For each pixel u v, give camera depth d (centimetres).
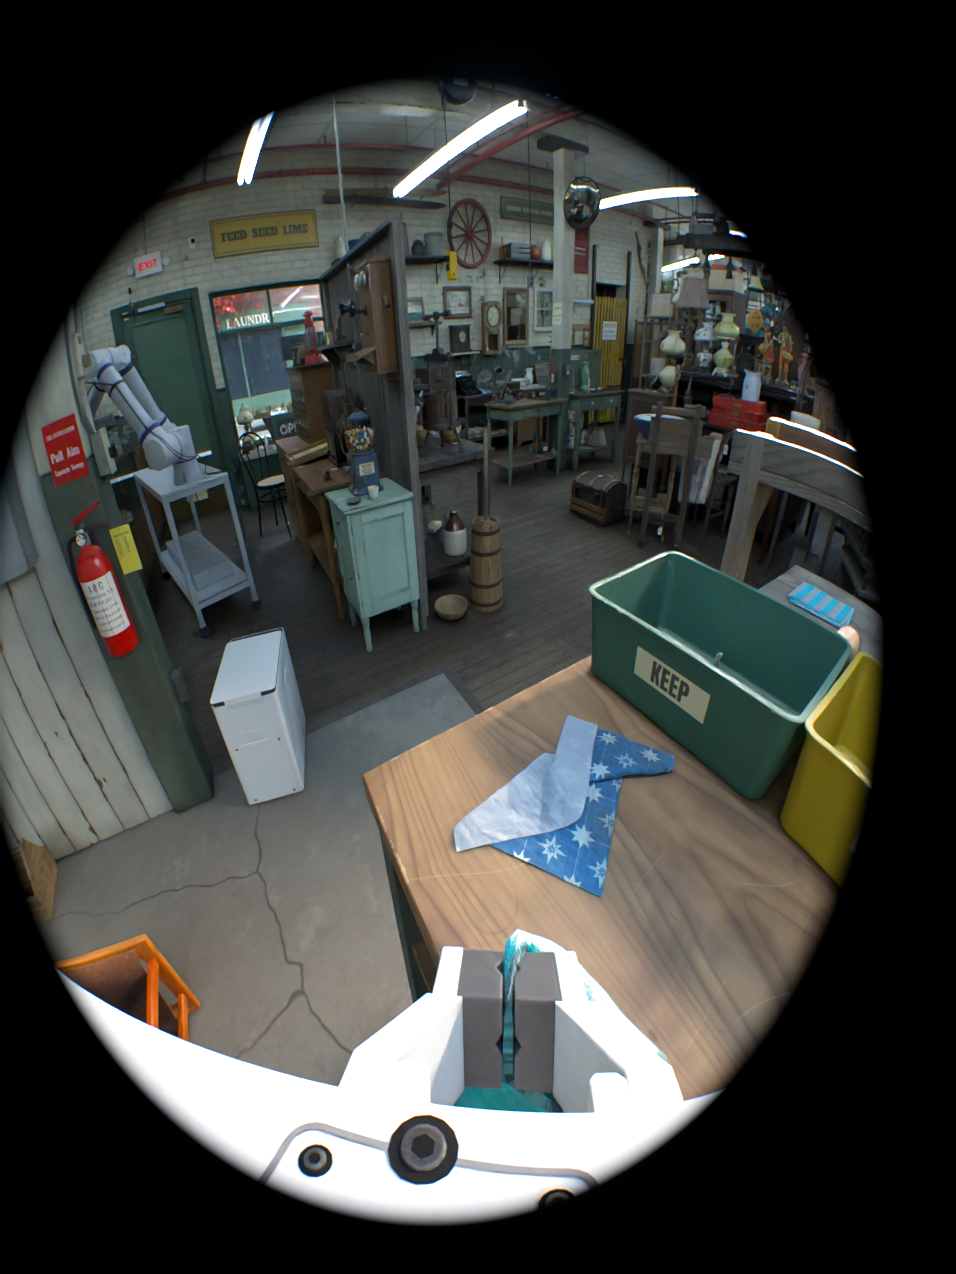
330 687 228.1
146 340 412.9
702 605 75.6
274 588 331.2
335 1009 113.1
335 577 267.3
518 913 45.6
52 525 112.5
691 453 290.2
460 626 265.0
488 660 235.2
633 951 41.0
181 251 395.0
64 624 124.3
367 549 225.1
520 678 220.8
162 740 153.9
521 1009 7.4
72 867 148.5
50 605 119.9
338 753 190.5
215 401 473.9
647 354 709.5
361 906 136.6
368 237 190.2
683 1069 32.0
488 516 266.9
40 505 108.5
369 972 120.6
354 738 196.9
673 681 59.0
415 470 220.4
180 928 131.8
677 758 59.7
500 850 51.7
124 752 150.5
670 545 335.7
